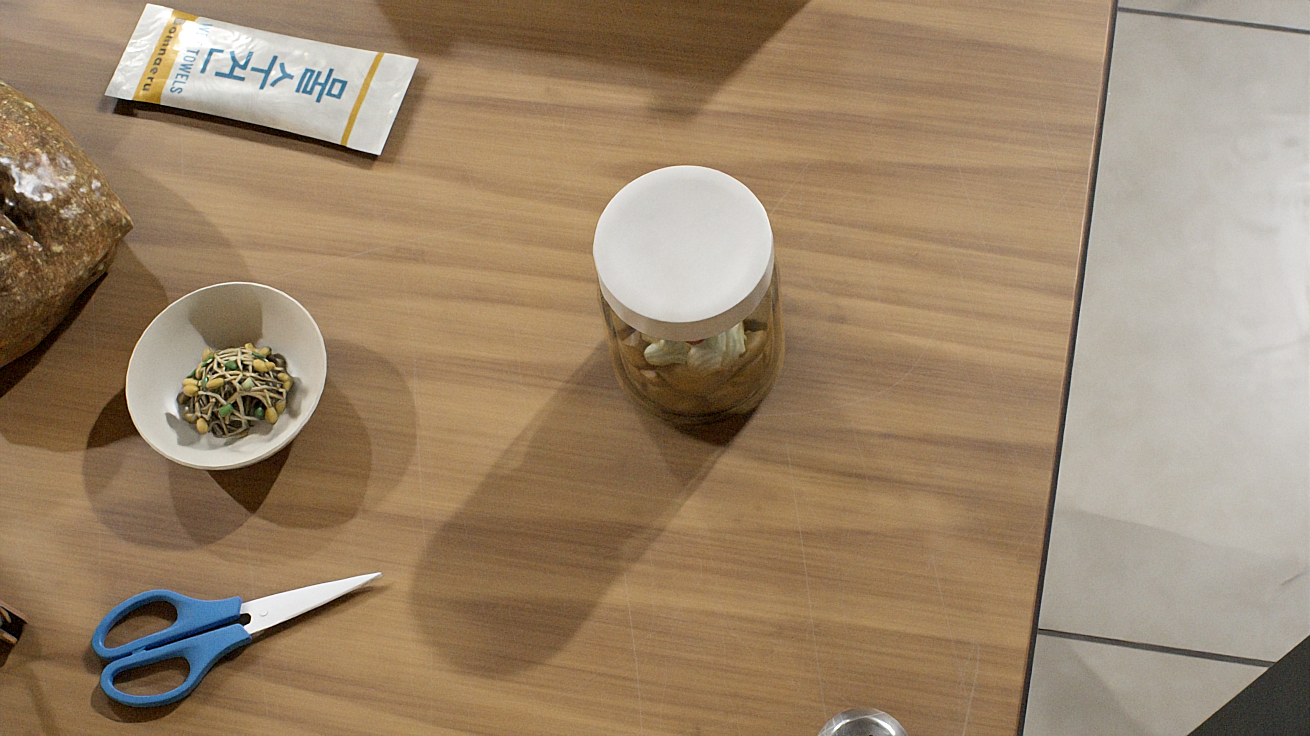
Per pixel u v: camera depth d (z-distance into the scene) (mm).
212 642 1033
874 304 1091
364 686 1026
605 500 1057
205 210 1146
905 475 1051
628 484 1060
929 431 1060
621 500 1056
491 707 1017
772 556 1038
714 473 1059
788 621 1024
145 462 1085
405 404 1088
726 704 1008
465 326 1104
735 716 1006
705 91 1153
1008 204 1110
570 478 1063
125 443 1090
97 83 1187
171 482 1079
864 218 1113
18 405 1104
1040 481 1044
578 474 1064
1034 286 1089
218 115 1163
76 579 1060
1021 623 1014
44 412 1101
